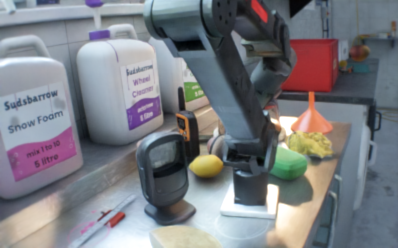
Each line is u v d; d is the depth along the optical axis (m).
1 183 0.495
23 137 0.507
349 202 1.304
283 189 0.581
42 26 0.682
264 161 0.525
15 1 0.745
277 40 0.515
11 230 0.460
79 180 0.580
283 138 0.829
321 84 1.270
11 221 0.460
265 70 0.547
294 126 0.870
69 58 0.759
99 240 0.475
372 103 1.141
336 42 1.441
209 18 0.298
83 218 0.538
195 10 0.300
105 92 0.693
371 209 1.890
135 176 0.689
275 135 0.509
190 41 0.360
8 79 0.475
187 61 0.372
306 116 0.855
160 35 0.360
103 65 0.674
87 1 0.664
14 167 0.498
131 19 0.930
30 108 0.514
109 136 0.728
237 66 0.391
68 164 0.590
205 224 0.500
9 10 0.373
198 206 0.554
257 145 0.482
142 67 0.753
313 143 0.707
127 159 0.689
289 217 0.494
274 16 0.513
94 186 0.613
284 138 0.828
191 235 0.431
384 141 2.898
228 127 0.477
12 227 0.461
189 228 0.448
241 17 0.413
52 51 0.714
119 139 0.723
